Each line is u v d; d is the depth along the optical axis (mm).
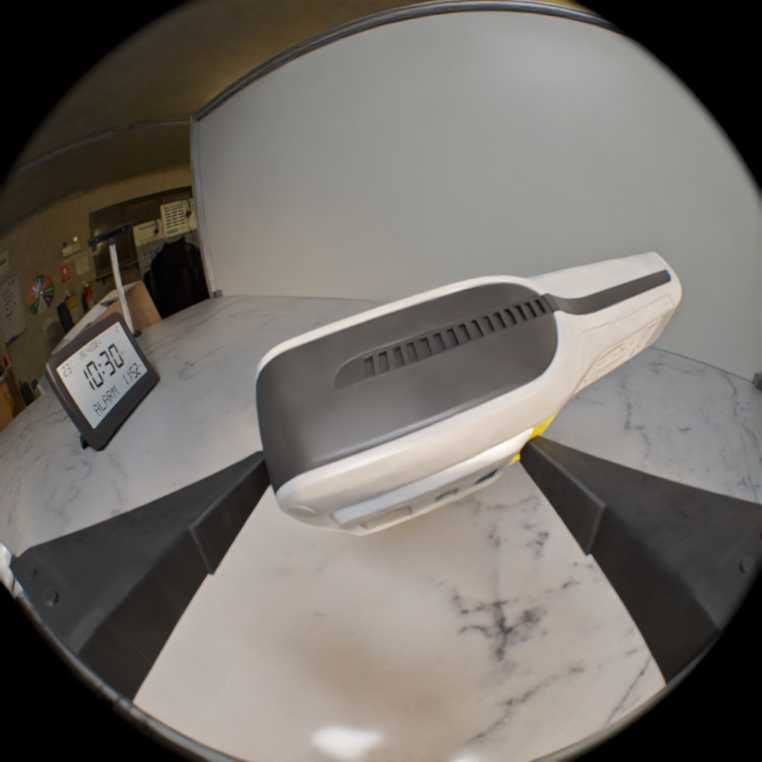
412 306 93
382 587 182
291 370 85
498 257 556
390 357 84
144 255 2433
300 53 449
